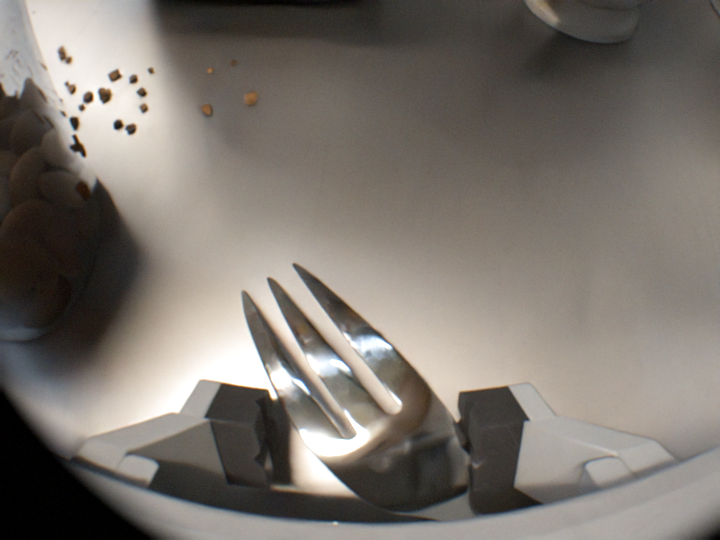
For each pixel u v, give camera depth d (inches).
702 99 6.68
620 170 5.58
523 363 3.92
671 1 8.51
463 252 4.67
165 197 4.58
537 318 4.25
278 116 5.54
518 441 2.62
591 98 6.36
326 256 4.46
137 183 4.62
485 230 4.87
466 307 4.27
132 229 4.24
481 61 6.58
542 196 5.22
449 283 4.43
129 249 4.08
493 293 4.40
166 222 4.39
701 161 5.82
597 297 4.43
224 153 5.08
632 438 2.17
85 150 4.29
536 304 4.35
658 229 5.04
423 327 4.09
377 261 4.50
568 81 6.53
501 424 2.62
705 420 3.41
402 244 4.66
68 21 6.25
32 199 3.04
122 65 5.76
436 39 6.77
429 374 3.78
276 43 6.37
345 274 4.36
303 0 6.82
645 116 6.26
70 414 2.65
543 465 2.42
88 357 3.15
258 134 5.33
